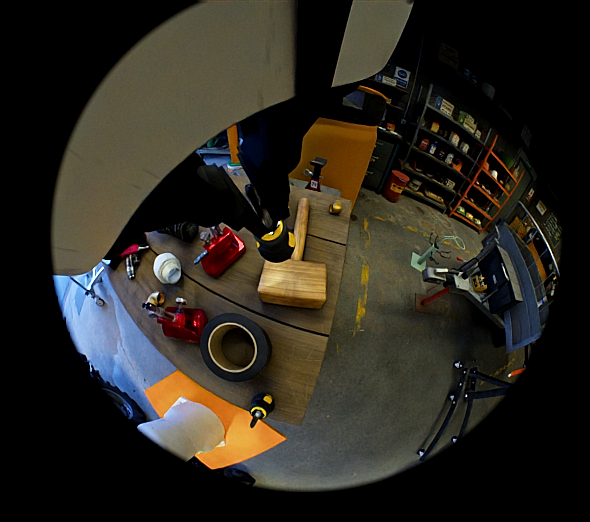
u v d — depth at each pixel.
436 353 0.730
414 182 1.972
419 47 0.571
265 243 0.108
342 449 0.282
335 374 0.713
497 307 0.427
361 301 1.066
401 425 0.354
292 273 0.260
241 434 0.135
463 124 0.980
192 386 0.201
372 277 1.206
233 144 1.721
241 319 0.207
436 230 1.727
